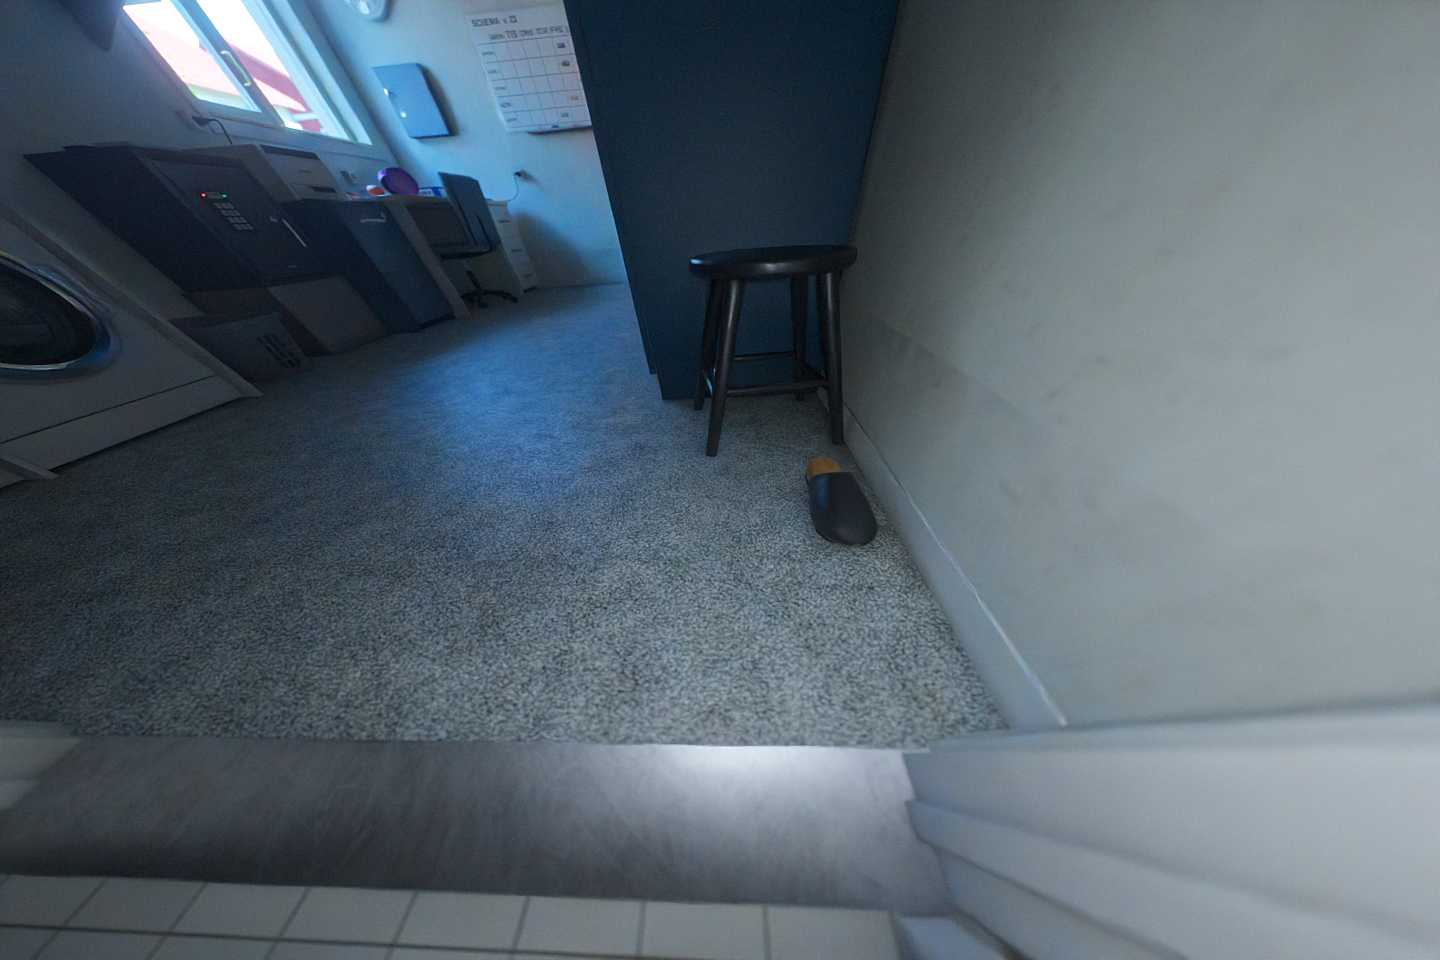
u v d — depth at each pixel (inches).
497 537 26.15
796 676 17.13
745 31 21.71
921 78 19.69
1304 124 7.02
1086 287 11.32
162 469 37.50
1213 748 4.93
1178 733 6.29
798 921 11.23
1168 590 9.53
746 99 23.96
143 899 12.45
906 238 21.96
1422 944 3.22
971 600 17.02
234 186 57.95
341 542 26.70
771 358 35.93
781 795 13.60
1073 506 12.06
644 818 13.30
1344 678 6.83
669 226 29.79
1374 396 6.39
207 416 48.94
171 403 46.34
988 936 10.79
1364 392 6.49
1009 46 13.83
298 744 15.95
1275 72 7.35
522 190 111.16
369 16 84.22
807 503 27.17
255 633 20.80
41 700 18.34
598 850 12.69
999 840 8.43
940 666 17.11
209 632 21.04
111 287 41.69
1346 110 6.55
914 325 21.48
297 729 16.53
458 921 11.63
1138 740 6.89
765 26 21.55
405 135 101.56
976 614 16.67
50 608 23.22
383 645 19.71
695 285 33.51
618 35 21.89
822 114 24.47
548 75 91.92
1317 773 4.04
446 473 33.61
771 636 18.81
